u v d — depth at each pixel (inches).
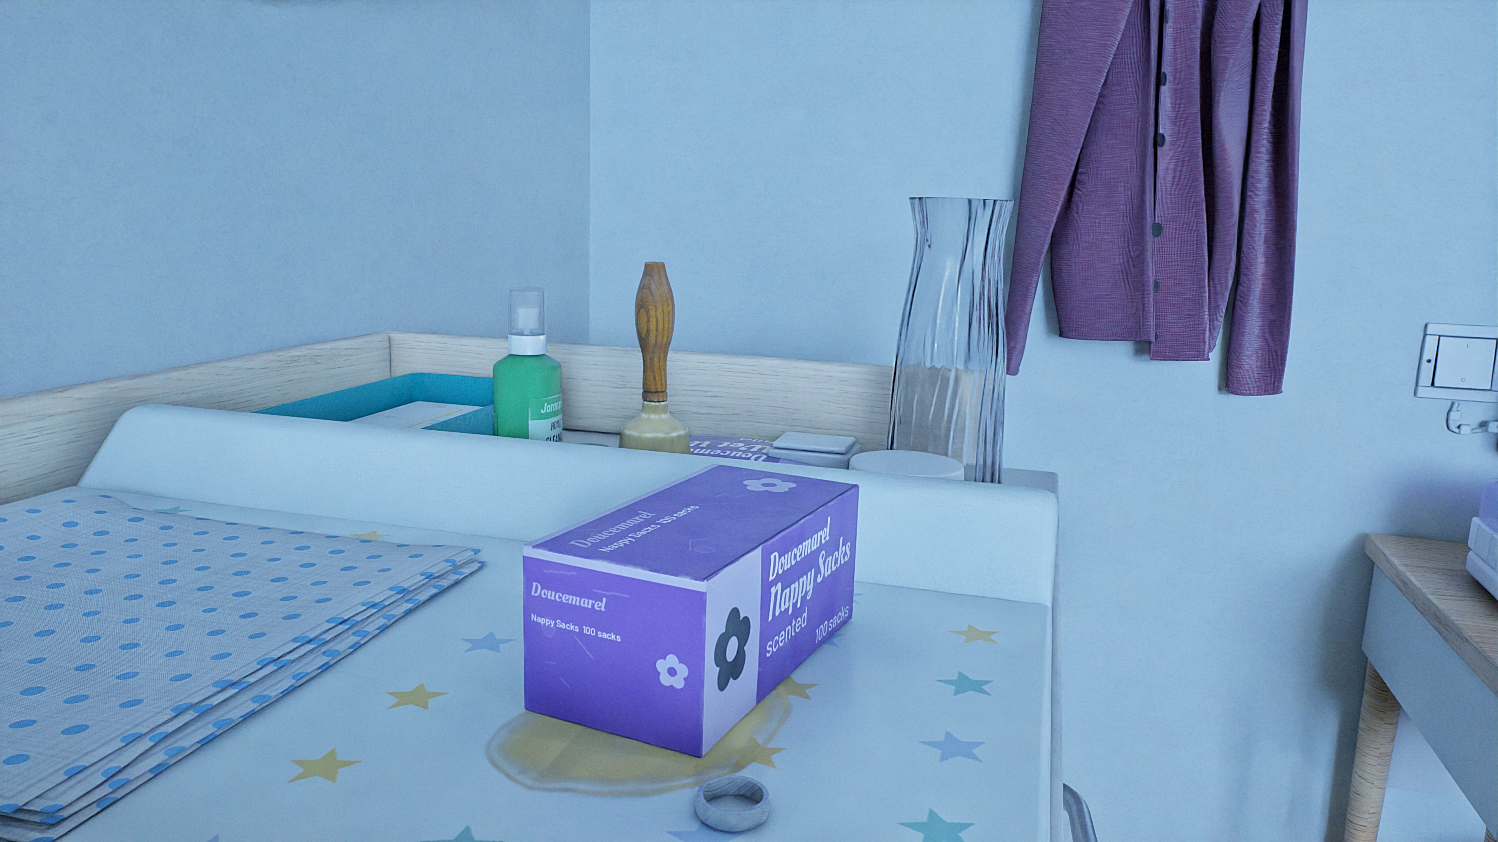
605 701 14.16
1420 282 47.61
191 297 31.19
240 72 32.30
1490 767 35.64
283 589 18.39
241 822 12.05
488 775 13.20
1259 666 52.44
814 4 52.32
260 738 13.90
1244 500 51.23
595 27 55.42
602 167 56.69
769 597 15.08
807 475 22.11
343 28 36.69
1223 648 52.74
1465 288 47.20
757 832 12.18
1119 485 52.64
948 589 20.11
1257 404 50.30
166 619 16.96
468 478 23.42
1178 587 52.78
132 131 28.73
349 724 14.35
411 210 41.47
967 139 51.58
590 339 58.66
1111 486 52.75
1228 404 50.64
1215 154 45.95
